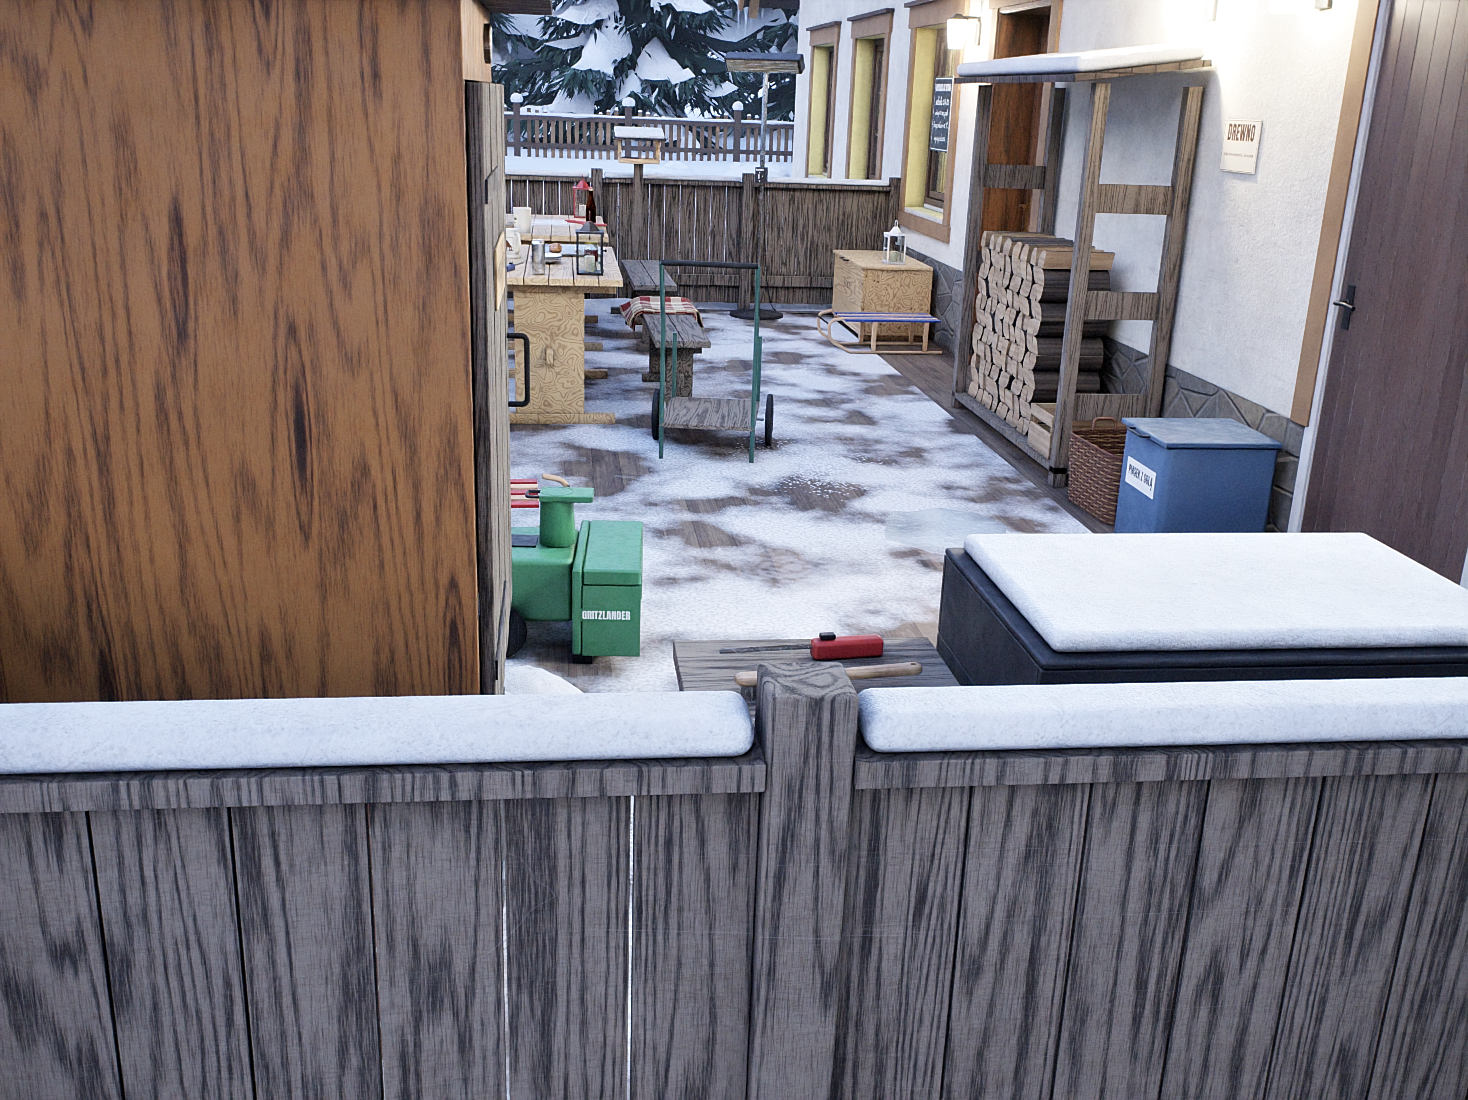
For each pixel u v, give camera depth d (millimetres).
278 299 1974
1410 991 1580
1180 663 1729
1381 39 4506
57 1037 1383
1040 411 6401
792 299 11018
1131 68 5600
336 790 1305
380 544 2106
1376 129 4545
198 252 1940
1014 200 8729
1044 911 1483
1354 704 1437
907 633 4423
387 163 1934
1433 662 1775
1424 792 1495
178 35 1850
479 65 2310
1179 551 2057
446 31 1890
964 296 7548
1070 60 5642
